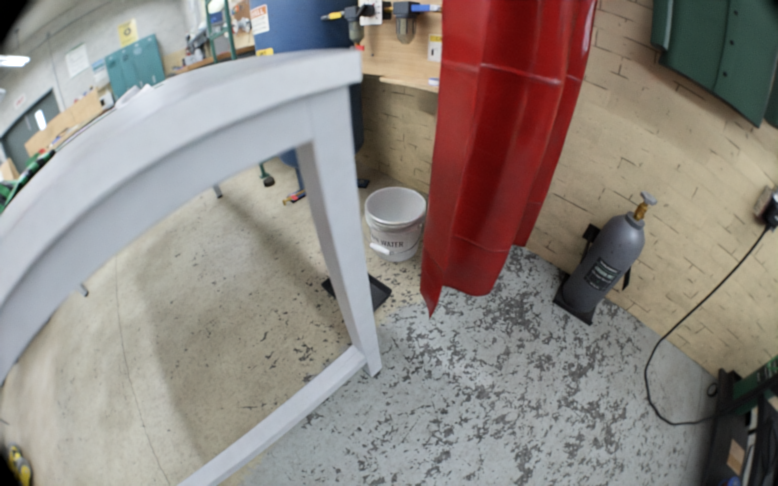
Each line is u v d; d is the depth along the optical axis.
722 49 0.182
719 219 0.472
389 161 1.560
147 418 0.566
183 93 0.135
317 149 0.243
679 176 0.549
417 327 0.940
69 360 0.575
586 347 0.852
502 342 0.893
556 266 1.143
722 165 0.396
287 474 0.560
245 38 1.829
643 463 0.478
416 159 1.404
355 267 0.404
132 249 1.167
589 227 0.920
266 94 0.165
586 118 0.711
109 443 0.419
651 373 0.724
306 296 1.019
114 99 2.776
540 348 0.867
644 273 0.811
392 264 1.144
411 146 1.372
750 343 0.414
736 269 0.415
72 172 0.073
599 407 0.678
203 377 0.738
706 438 0.422
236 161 0.185
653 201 0.581
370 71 0.877
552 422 0.672
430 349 0.880
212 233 1.268
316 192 0.292
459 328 0.937
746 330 0.434
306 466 0.587
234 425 0.641
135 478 0.374
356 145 1.317
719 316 0.556
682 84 0.390
